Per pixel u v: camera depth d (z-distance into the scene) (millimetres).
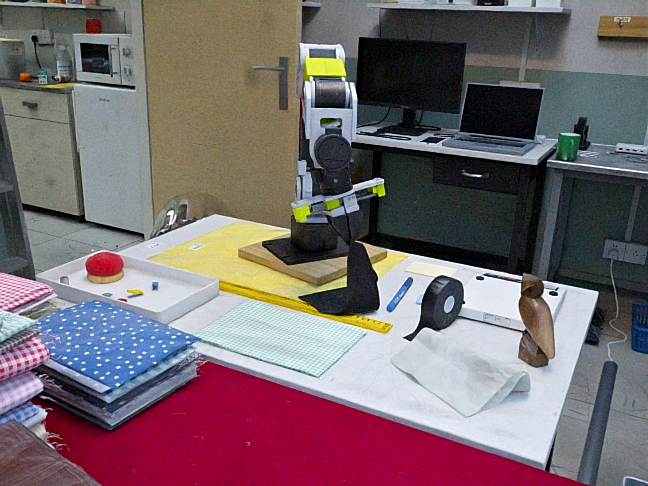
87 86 3539
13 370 618
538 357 937
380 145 2796
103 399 744
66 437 743
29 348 640
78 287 1141
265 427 774
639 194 2784
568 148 2437
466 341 1009
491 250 3177
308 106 1006
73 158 3749
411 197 3298
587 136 2829
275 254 1278
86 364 784
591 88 2769
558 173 2476
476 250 3213
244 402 822
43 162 3868
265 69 2725
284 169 2888
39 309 961
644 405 2244
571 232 2974
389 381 888
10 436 538
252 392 845
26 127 3852
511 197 3058
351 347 976
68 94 3636
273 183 2942
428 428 797
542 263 2601
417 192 3275
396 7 2813
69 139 3711
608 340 2702
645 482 638
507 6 2603
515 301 1105
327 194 1078
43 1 3948
